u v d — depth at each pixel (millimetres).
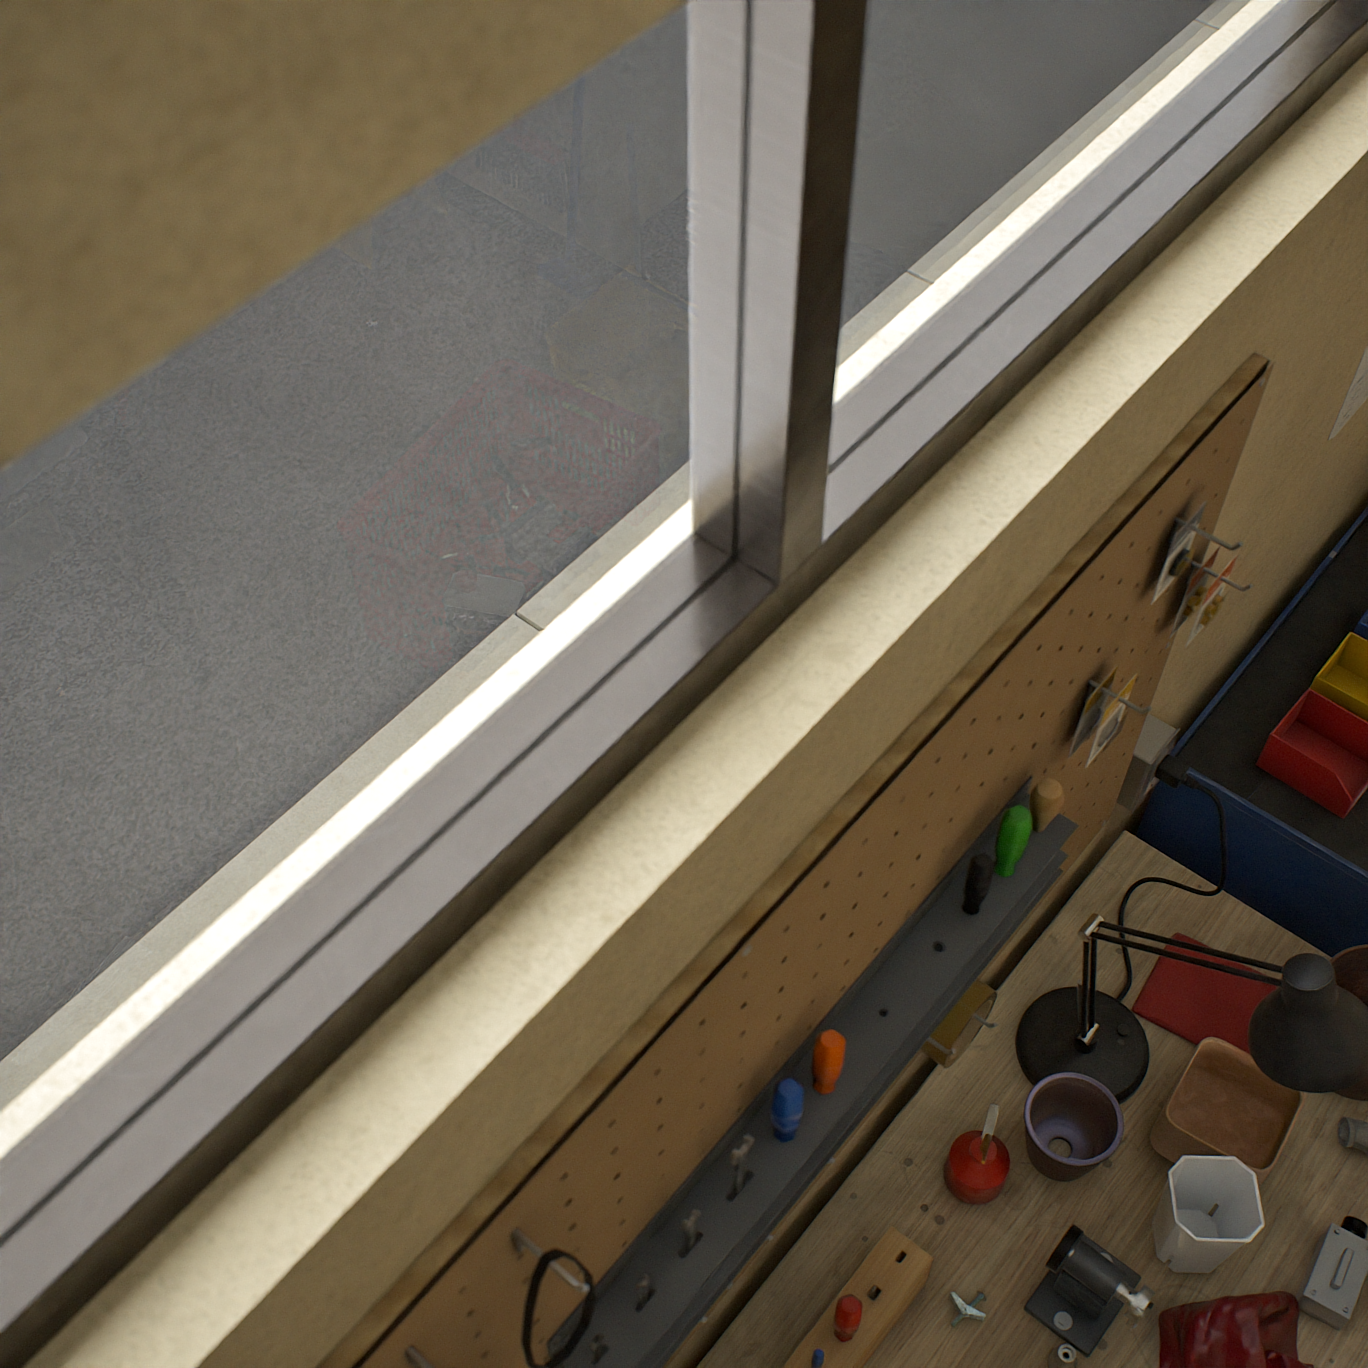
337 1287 1023
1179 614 1812
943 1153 2129
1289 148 1552
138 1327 932
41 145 443
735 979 1266
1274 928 2315
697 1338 2001
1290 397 1854
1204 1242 1929
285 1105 1000
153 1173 932
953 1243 2062
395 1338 1086
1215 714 2419
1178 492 1572
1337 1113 2157
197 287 511
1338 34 1572
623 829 1121
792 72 866
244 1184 979
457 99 558
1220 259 1460
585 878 1099
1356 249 1728
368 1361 1069
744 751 1157
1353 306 1864
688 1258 1453
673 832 1119
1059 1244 1947
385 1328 1078
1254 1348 1881
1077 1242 2049
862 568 1255
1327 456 2238
